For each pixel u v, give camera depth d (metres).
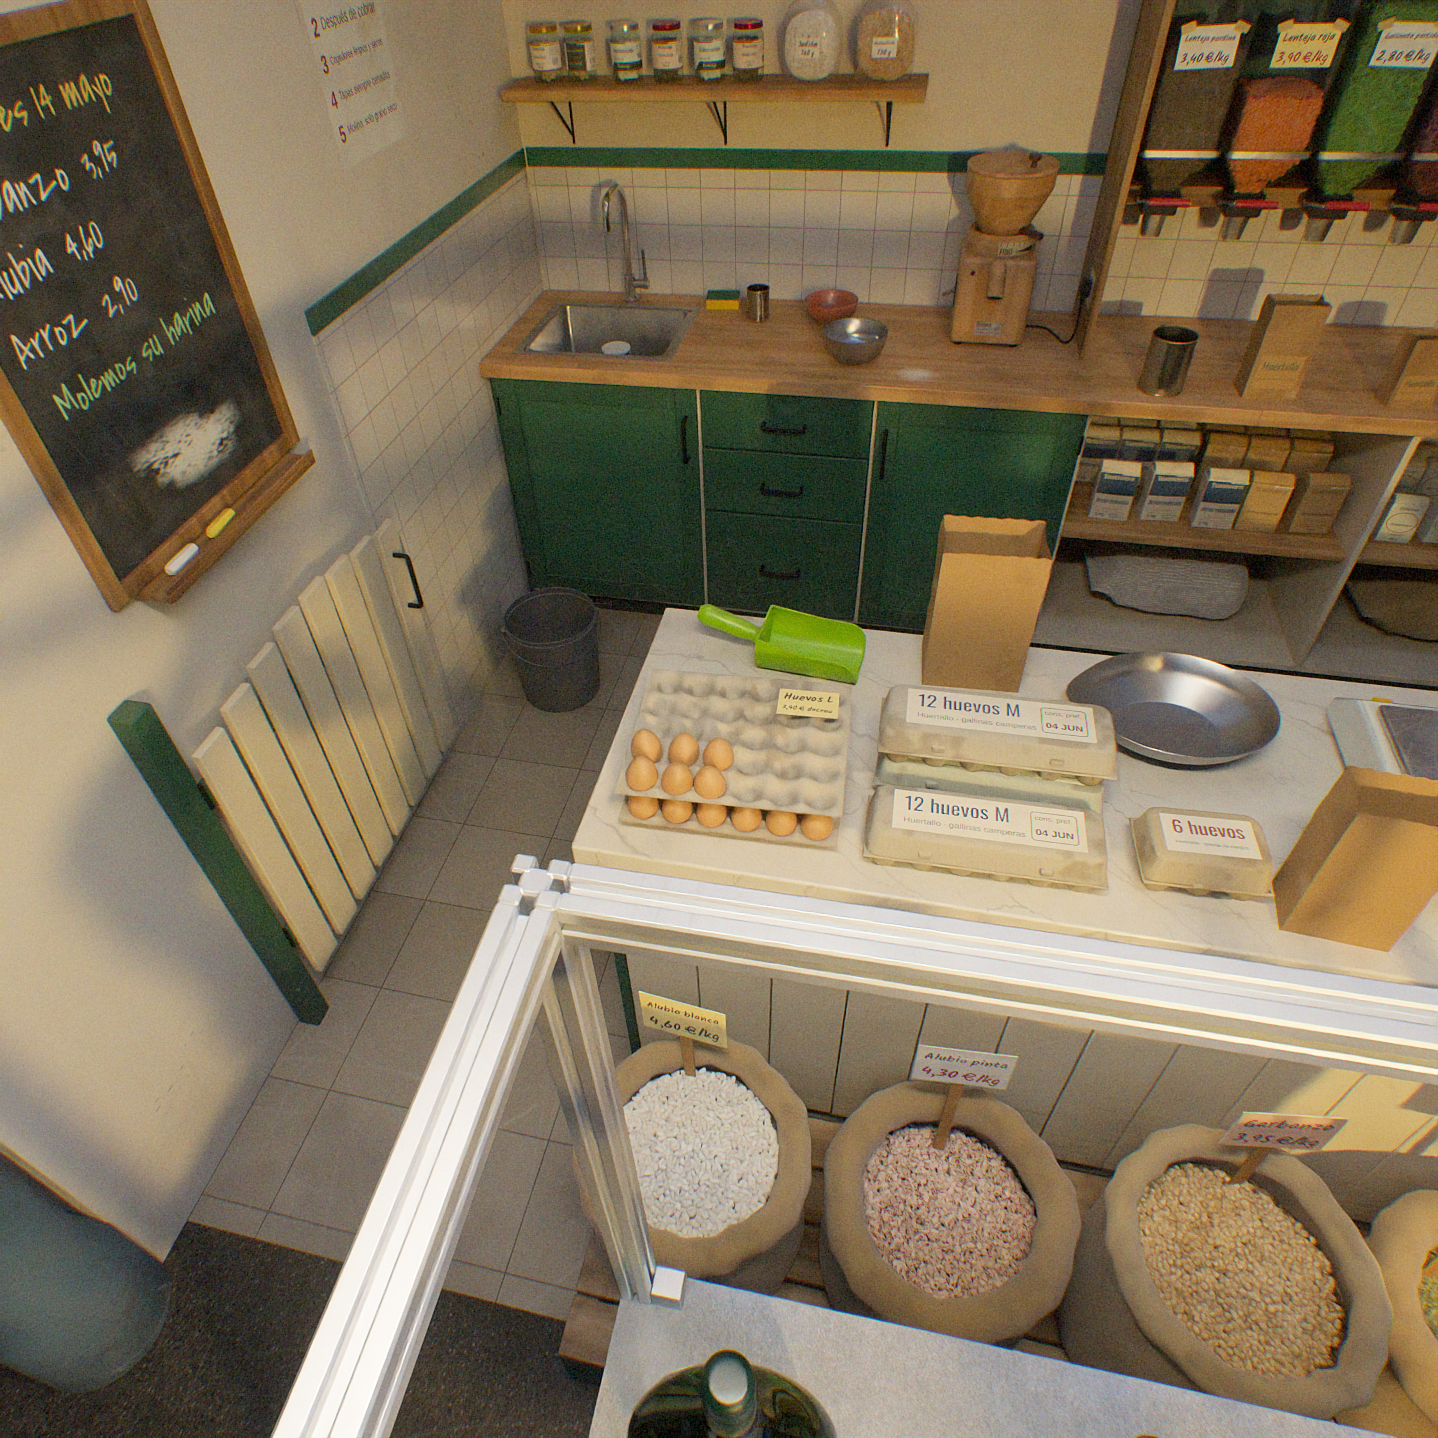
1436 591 2.622
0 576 1.288
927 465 2.524
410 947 2.275
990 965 0.421
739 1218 1.324
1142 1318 1.176
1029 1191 1.362
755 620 1.644
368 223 2.025
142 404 1.480
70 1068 1.512
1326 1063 0.408
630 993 1.639
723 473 2.674
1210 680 1.430
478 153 2.464
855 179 2.578
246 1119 1.985
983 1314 1.217
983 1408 0.827
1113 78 2.303
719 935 0.440
